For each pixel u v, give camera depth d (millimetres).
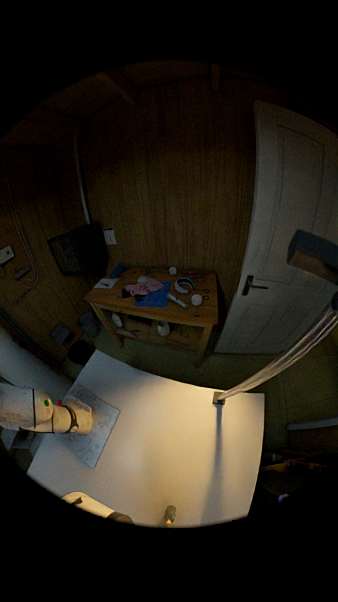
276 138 197
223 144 451
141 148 555
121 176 717
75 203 909
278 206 409
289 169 272
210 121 351
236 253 929
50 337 1038
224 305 1296
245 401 403
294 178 288
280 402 732
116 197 841
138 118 378
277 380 924
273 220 460
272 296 725
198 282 965
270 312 814
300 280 591
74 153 550
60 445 188
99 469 161
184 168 625
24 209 541
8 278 545
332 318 67
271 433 527
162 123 407
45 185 641
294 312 755
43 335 946
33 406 121
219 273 1084
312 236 63
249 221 745
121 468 188
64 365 1145
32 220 666
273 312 812
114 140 505
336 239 345
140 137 493
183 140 486
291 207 382
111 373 548
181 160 589
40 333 909
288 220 427
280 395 788
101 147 541
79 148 522
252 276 675
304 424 363
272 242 526
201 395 461
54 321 1109
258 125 185
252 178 548
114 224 1010
